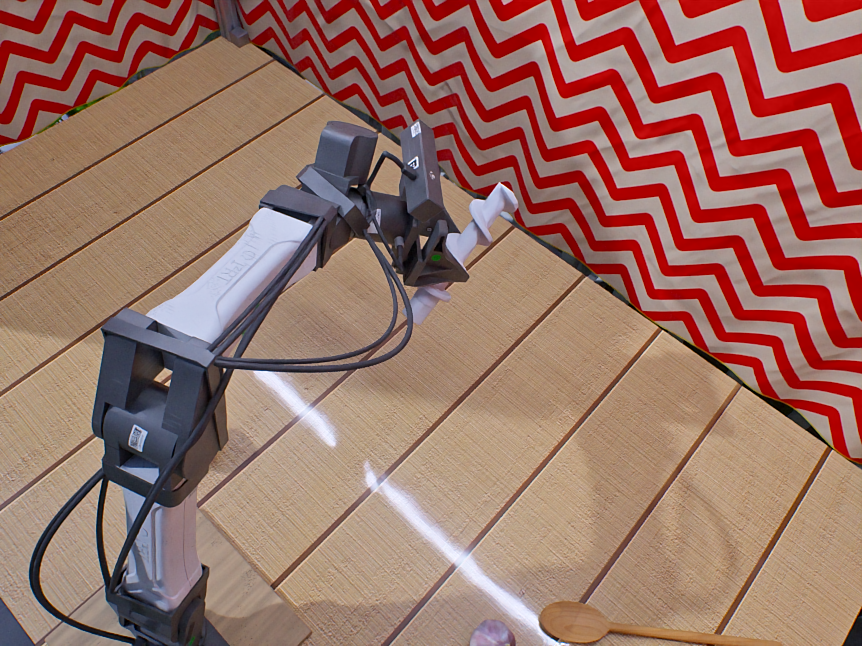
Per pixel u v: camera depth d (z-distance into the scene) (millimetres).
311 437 971
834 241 813
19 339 1031
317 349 1049
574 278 1148
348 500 925
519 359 1058
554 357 1063
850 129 715
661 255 1013
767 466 983
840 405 959
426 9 1038
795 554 916
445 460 963
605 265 1123
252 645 814
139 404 558
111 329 529
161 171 1230
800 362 956
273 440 965
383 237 748
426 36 1075
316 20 1241
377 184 1240
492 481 950
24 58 1171
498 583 877
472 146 1158
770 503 953
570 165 1033
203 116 1313
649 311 1100
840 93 698
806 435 1013
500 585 875
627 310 1118
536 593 872
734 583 891
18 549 867
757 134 789
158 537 622
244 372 1021
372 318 1084
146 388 570
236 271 603
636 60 850
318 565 877
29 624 821
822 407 989
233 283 592
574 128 981
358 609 851
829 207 789
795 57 708
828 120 724
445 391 1021
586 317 1107
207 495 918
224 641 805
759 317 964
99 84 1306
